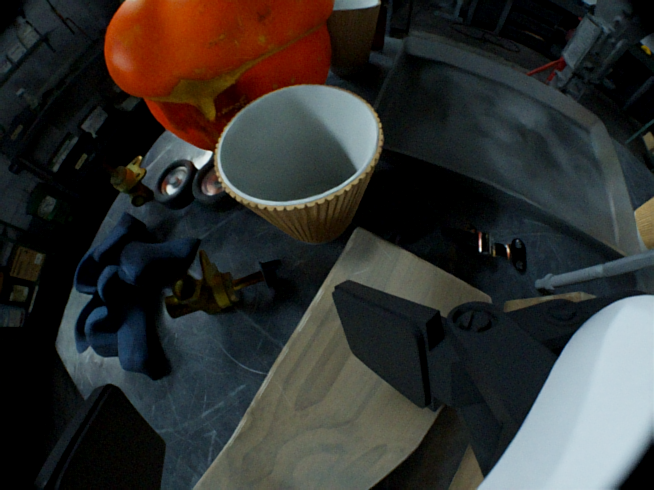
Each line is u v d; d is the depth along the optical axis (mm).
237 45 110
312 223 126
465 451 126
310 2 113
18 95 654
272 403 94
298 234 157
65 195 1521
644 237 136
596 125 208
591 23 469
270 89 163
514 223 194
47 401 831
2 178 795
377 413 83
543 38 1636
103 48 946
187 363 178
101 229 251
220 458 91
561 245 177
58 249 1361
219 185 198
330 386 90
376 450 79
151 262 189
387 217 211
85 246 1310
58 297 1175
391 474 128
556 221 167
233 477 85
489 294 174
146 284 212
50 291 1209
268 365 174
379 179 226
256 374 172
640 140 1148
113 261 197
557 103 237
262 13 100
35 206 1046
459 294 98
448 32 1885
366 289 61
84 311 171
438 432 138
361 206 217
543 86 231
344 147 167
